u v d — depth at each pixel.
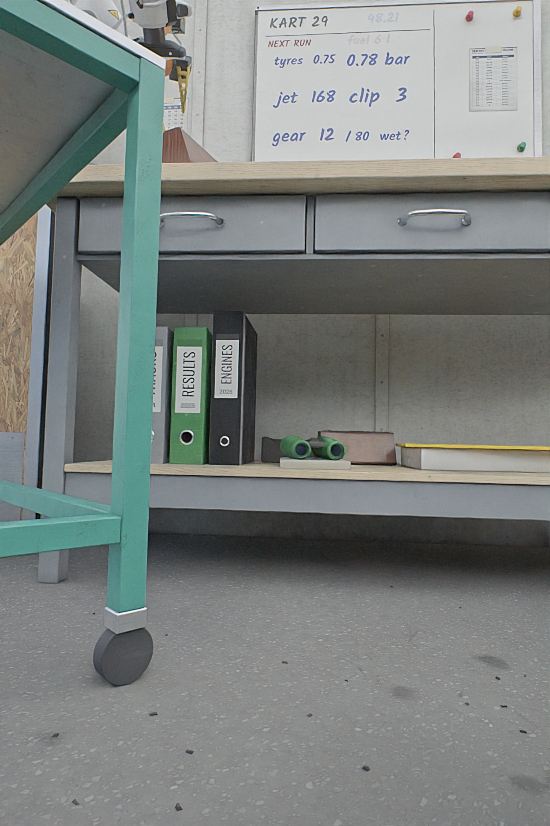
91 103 0.755
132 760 0.482
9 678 0.639
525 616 0.919
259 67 1.708
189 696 0.604
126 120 0.739
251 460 1.372
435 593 1.050
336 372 1.654
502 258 1.045
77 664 0.683
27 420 1.414
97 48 0.623
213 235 1.077
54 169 0.889
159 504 1.062
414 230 1.047
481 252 1.062
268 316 1.682
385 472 1.027
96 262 1.123
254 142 1.722
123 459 0.633
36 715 0.556
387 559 1.351
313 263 1.098
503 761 0.493
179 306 1.477
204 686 0.630
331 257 1.070
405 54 1.674
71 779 0.453
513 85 1.641
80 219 1.101
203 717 0.559
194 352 1.186
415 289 1.265
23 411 1.419
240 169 1.024
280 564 1.269
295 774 0.467
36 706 0.574
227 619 0.869
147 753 0.493
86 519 0.598
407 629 0.841
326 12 1.703
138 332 0.647
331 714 0.571
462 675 0.676
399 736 0.531
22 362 1.429
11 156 0.903
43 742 0.507
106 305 1.724
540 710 0.590
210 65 1.750
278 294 1.334
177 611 0.903
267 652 0.736
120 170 1.042
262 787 0.448
